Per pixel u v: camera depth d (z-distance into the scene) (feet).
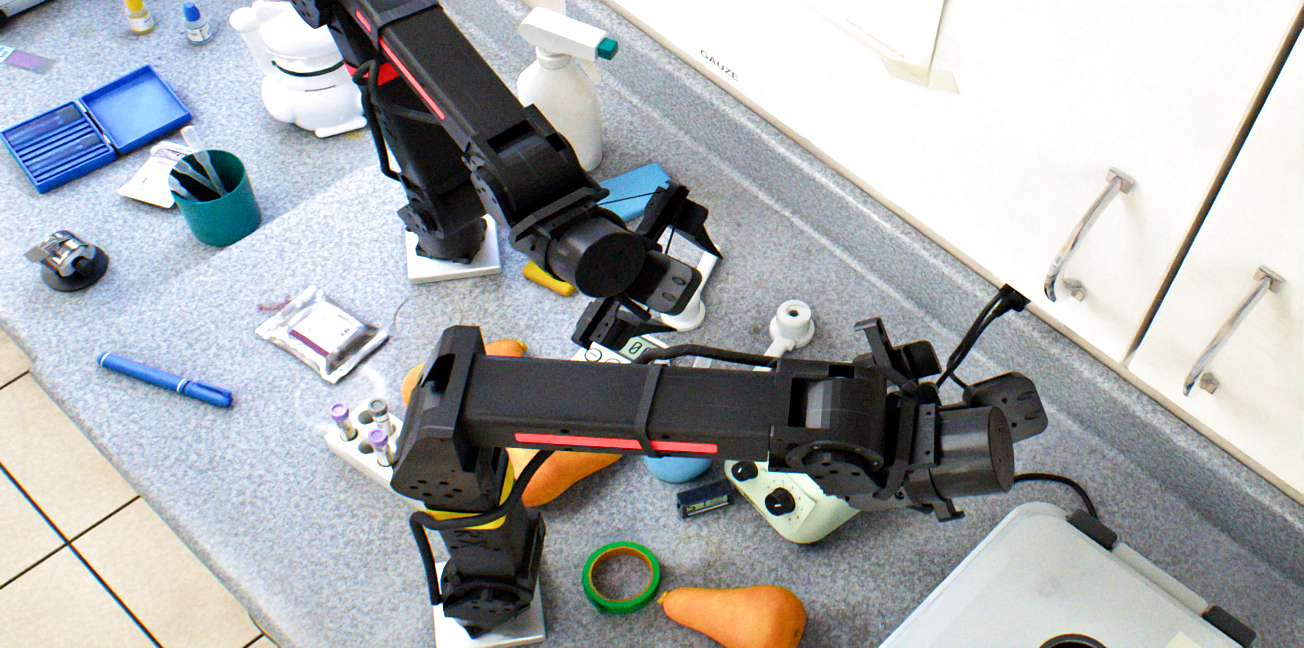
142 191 5.516
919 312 5.135
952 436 3.326
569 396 3.182
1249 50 1.895
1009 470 3.400
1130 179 2.203
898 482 3.259
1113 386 4.663
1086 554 4.001
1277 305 2.156
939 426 3.356
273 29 5.472
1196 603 3.980
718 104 5.268
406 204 4.736
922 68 2.391
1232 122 1.994
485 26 6.216
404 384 4.593
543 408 3.158
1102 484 4.775
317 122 5.758
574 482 4.513
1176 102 2.044
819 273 5.205
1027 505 4.203
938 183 2.568
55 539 7.062
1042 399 4.948
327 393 4.705
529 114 4.075
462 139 4.076
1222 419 2.420
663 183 5.340
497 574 3.870
